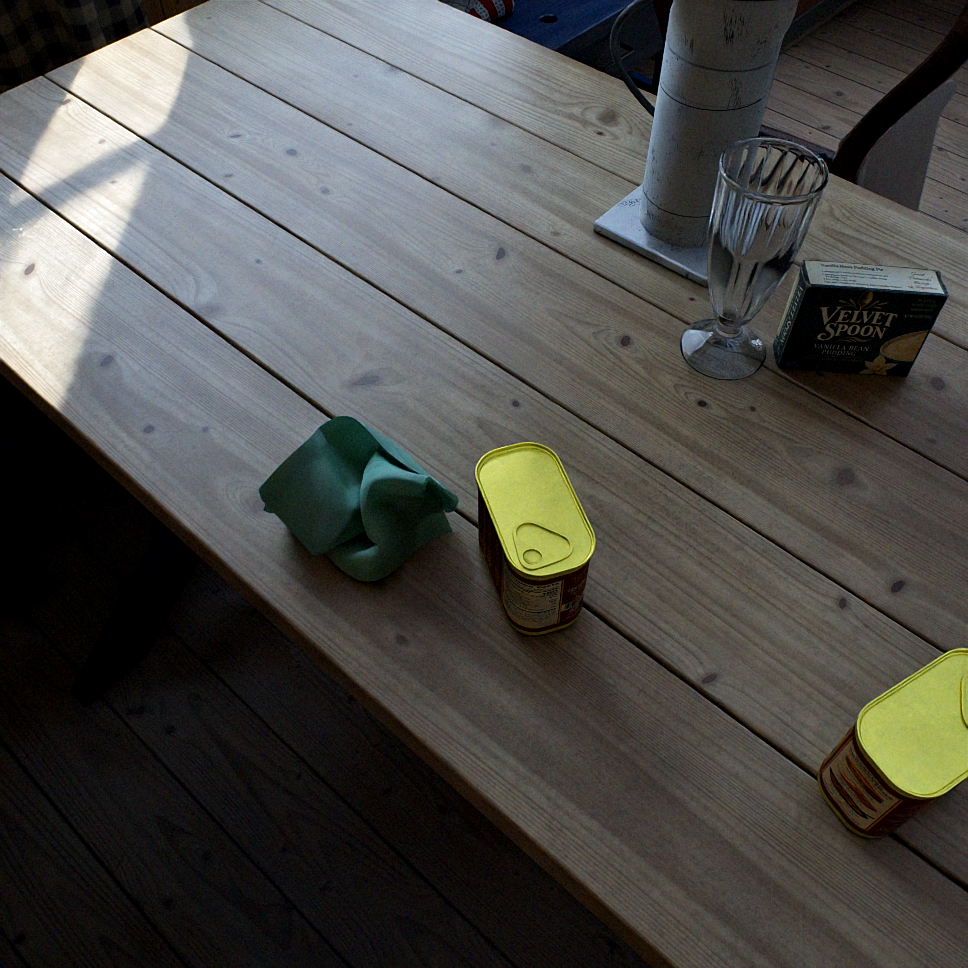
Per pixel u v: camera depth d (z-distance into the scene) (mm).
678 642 611
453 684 592
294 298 815
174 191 911
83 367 763
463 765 560
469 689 590
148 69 1055
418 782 1305
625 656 604
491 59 1068
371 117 993
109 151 954
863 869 523
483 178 925
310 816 1275
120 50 1081
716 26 680
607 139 969
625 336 787
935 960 494
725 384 754
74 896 1208
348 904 1205
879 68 2506
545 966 1161
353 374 759
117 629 1353
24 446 1285
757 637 613
